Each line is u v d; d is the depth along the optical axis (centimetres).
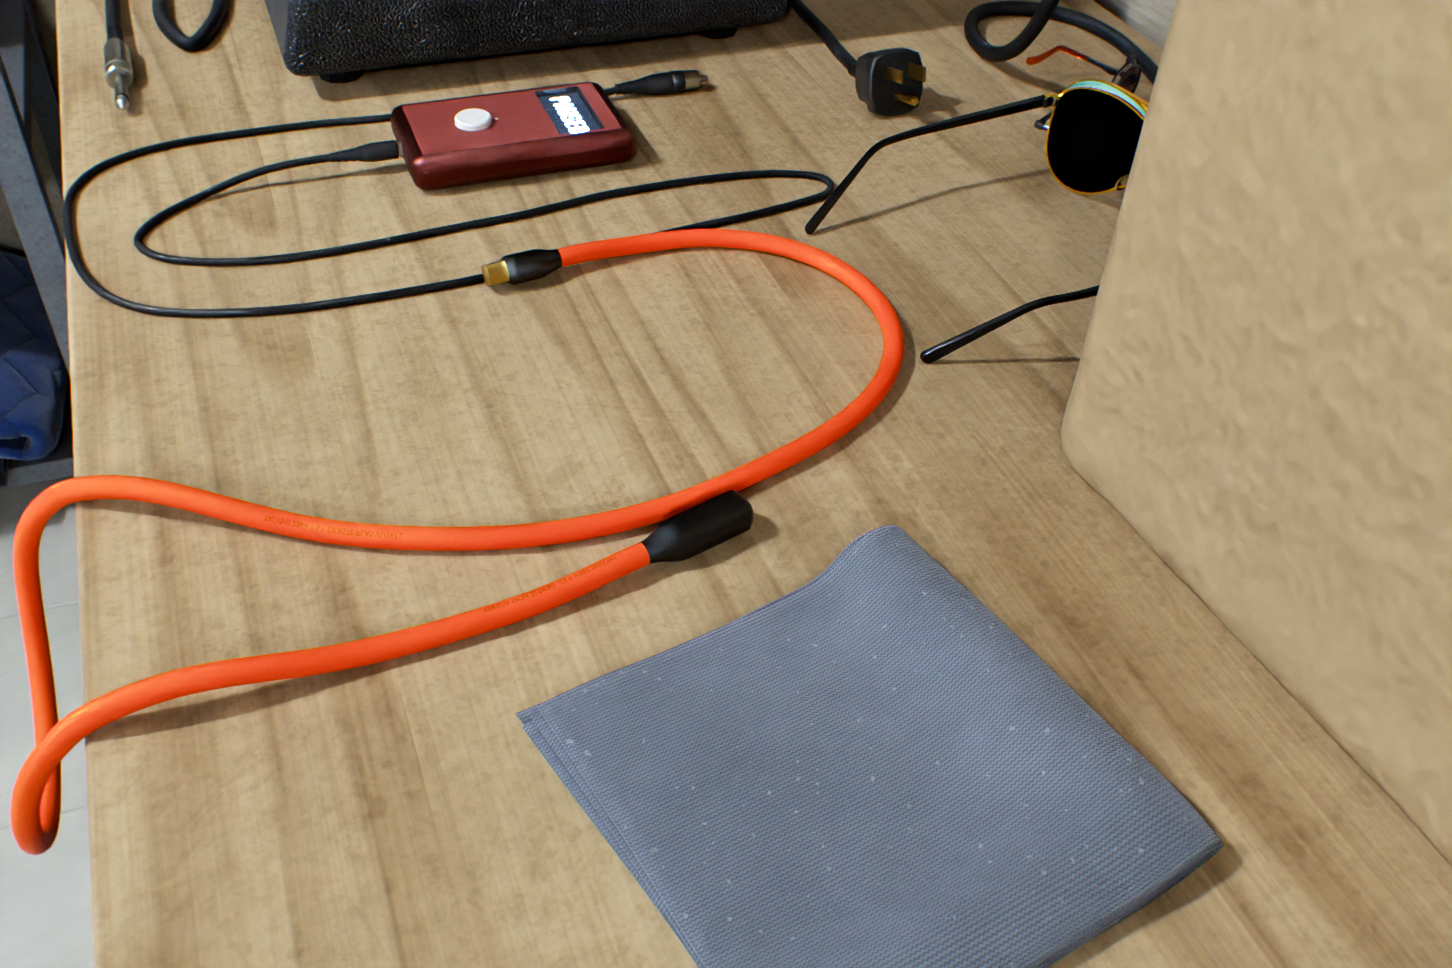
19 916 127.9
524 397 49.7
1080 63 74.2
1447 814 35.5
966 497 46.7
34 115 176.2
